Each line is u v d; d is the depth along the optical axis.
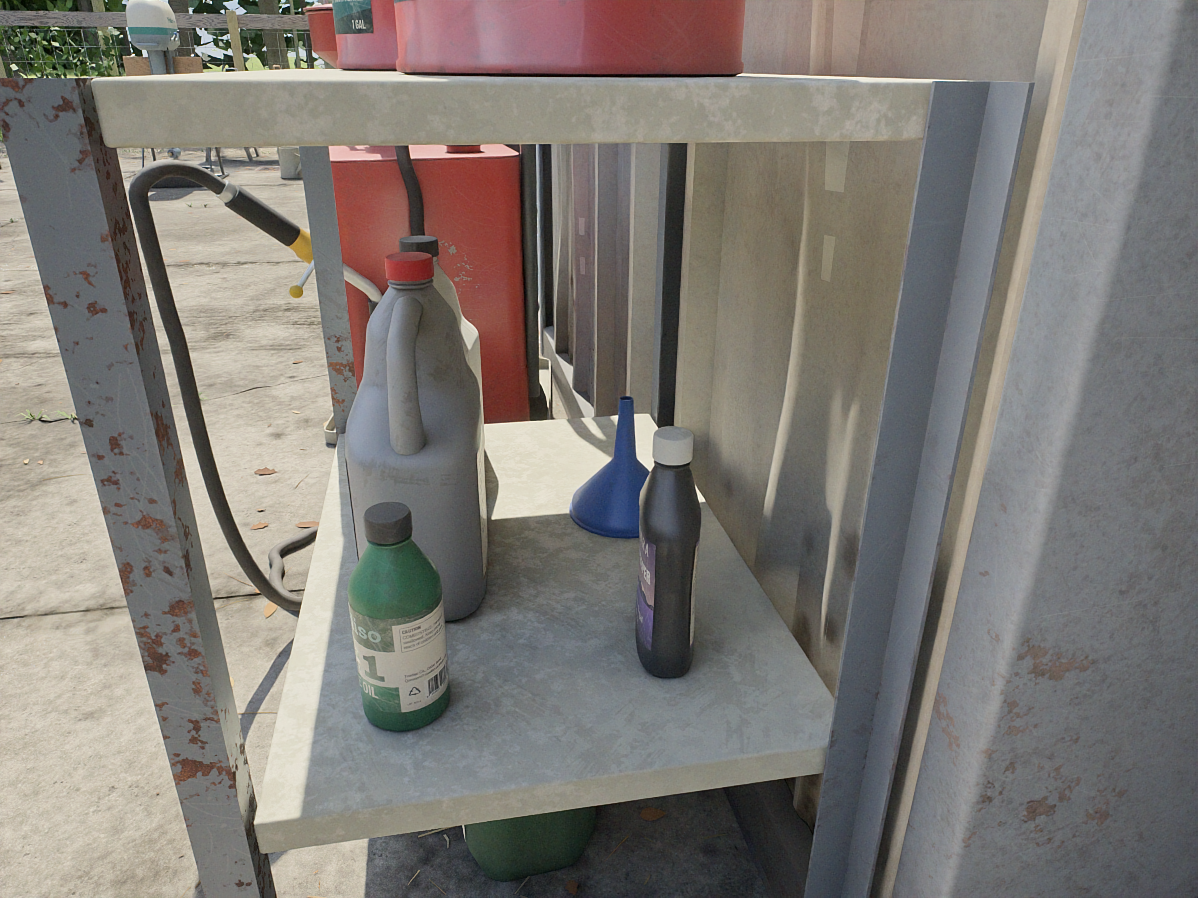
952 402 0.501
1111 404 0.428
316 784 0.600
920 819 0.594
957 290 0.488
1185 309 0.412
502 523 0.943
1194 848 0.601
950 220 0.475
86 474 1.857
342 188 1.235
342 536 0.915
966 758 0.534
